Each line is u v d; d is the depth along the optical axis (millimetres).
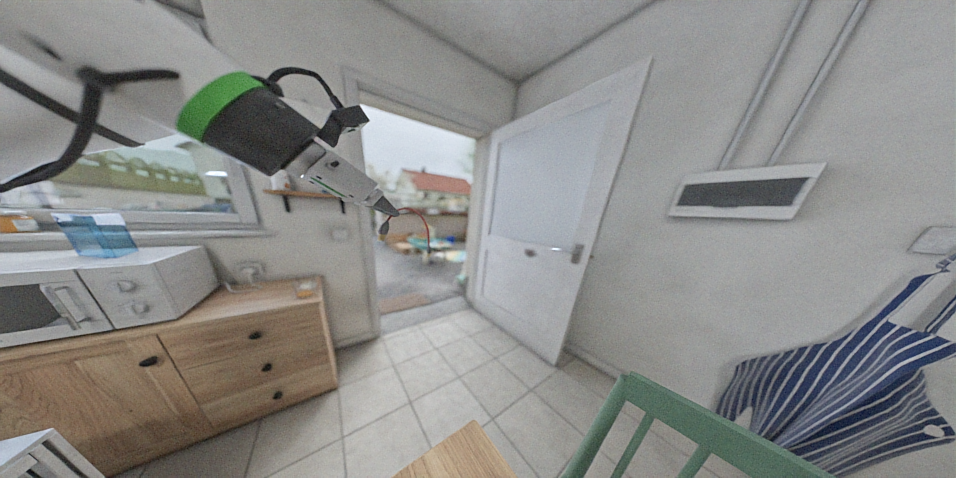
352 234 1196
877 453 630
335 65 923
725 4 740
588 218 1001
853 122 595
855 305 631
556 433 903
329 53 899
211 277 872
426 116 1356
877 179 581
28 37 123
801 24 635
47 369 541
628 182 1047
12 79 170
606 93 871
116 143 229
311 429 873
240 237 934
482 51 1200
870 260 604
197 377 716
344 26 898
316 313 868
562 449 842
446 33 1090
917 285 535
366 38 951
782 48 655
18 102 177
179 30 150
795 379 720
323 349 937
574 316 1396
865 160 590
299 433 856
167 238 816
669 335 1002
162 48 143
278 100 198
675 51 853
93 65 135
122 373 619
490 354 1390
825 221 650
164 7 718
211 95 162
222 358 738
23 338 511
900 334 548
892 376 541
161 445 722
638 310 1092
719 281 847
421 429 894
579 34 1060
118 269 556
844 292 641
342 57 927
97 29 127
